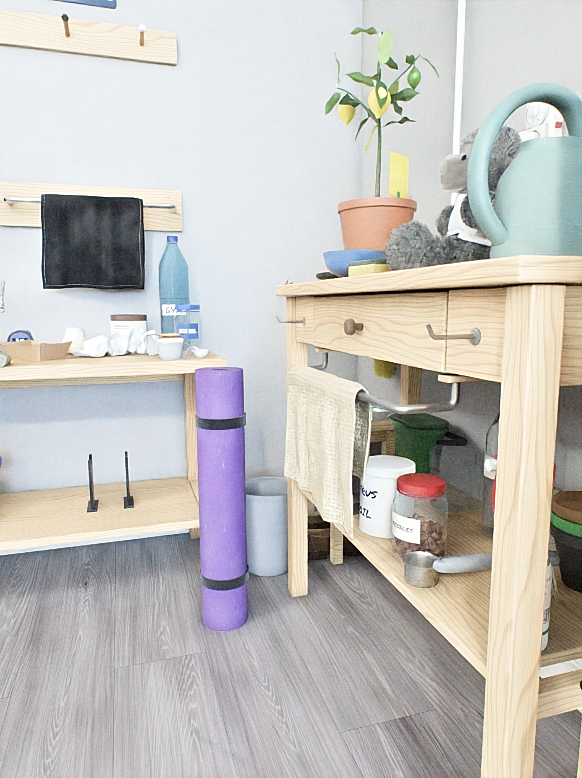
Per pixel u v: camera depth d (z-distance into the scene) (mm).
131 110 1643
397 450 1377
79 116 1606
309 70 1777
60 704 1064
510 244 630
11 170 1575
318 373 1018
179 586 1506
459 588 856
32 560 1665
